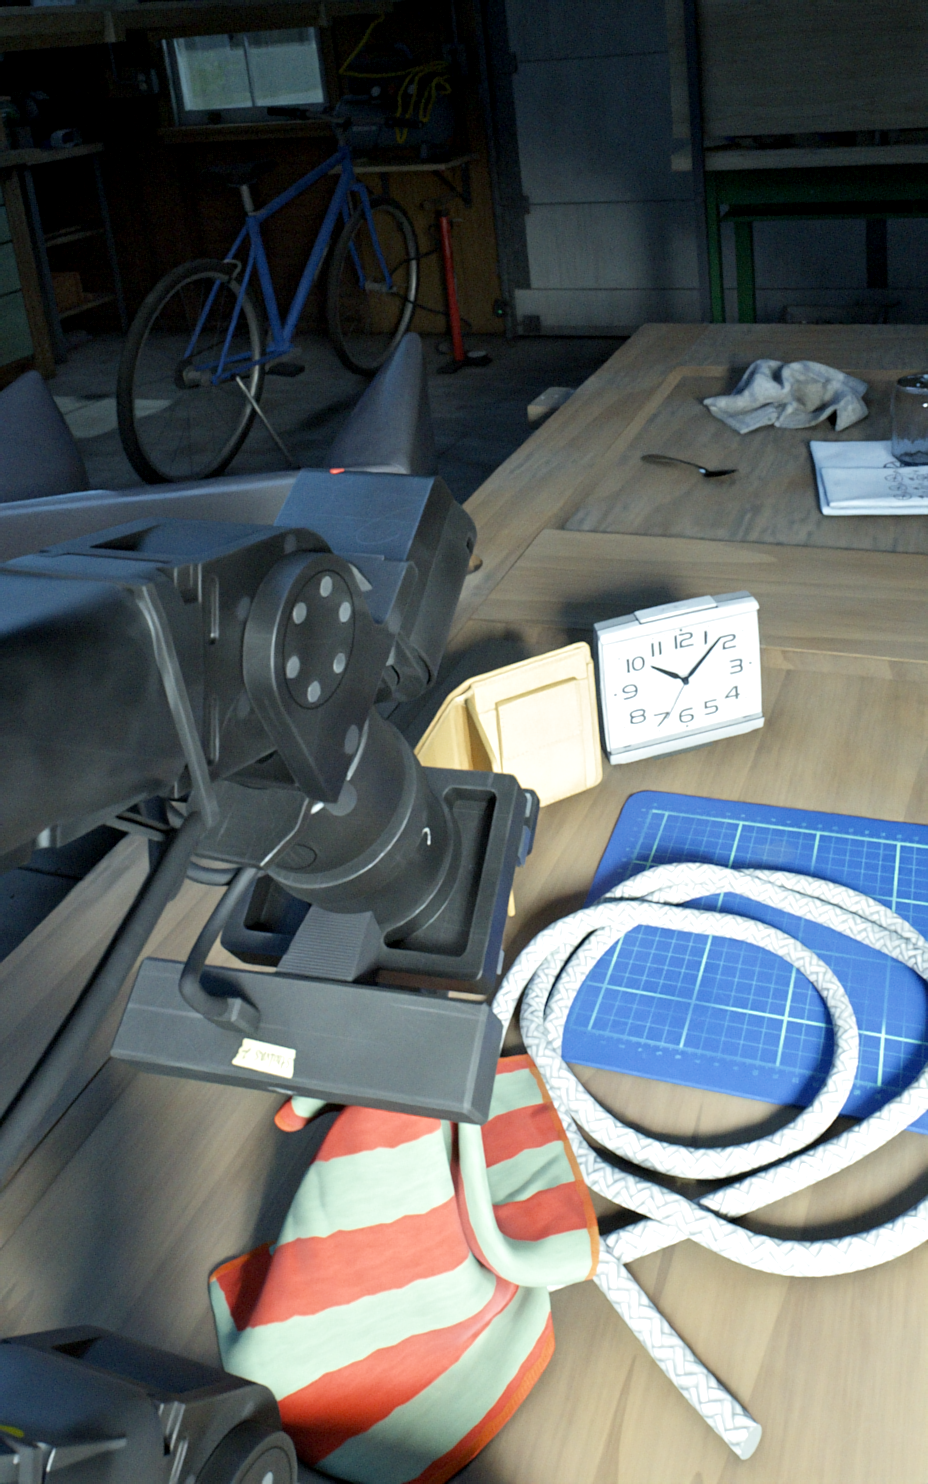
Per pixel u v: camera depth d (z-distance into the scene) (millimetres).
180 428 4034
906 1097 571
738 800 814
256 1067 380
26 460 1757
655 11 4297
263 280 3661
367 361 4654
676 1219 517
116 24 2546
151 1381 314
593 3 4360
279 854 351
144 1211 562
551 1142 560
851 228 4277
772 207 2904
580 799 829
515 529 1247
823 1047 616
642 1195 527
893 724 884
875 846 757
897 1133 569
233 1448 304
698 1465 447
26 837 250
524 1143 560
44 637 256
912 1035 619
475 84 4641
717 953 682
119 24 2555
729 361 1761
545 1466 451
